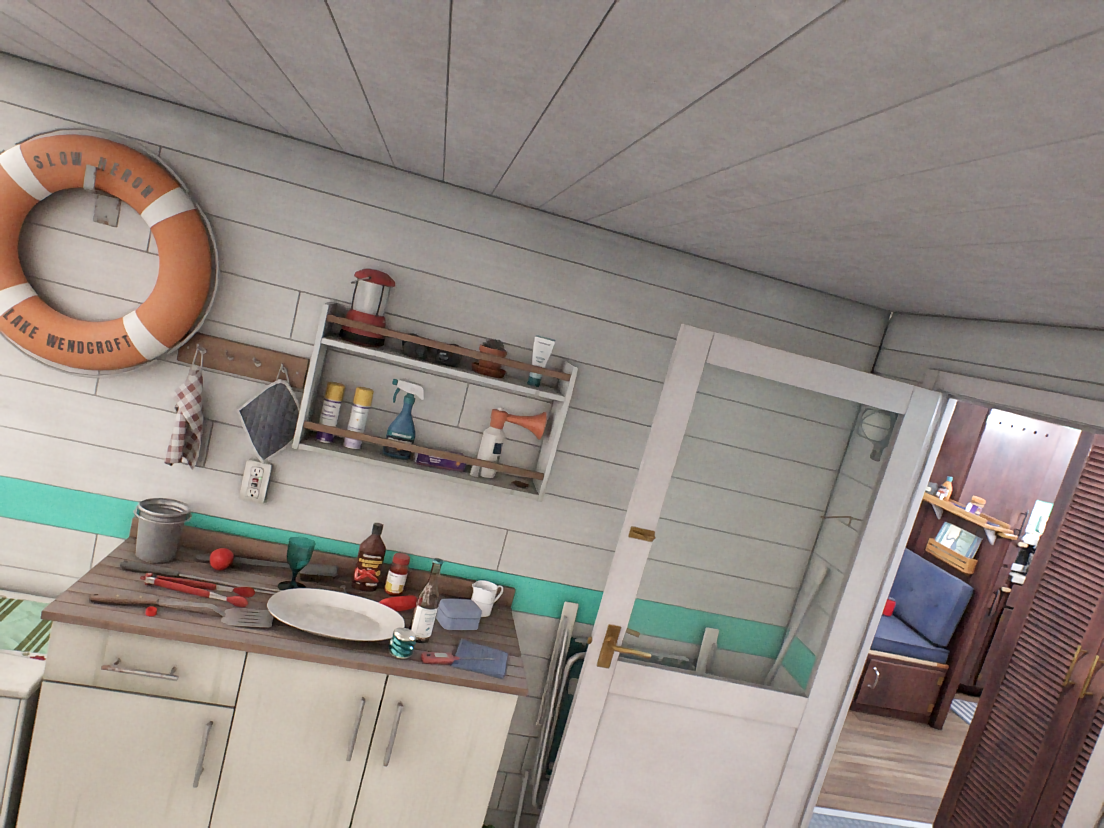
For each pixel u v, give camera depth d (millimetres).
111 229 2029
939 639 4405
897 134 765
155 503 2108
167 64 1466
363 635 1949
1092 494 2903
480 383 2254
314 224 2101
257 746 1867
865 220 1194
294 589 2047
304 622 1936
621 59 759
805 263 1840
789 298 2345
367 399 2115
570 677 2404
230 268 2091
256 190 2062
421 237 2149
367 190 2104
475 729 1945
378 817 1953
